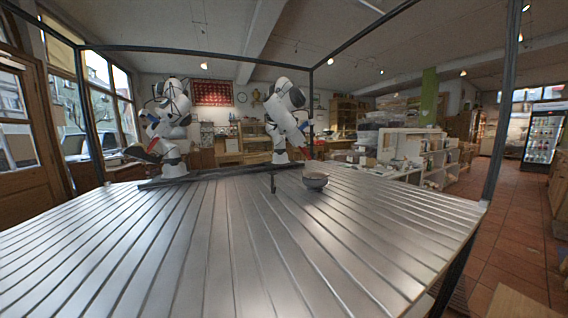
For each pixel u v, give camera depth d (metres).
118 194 0.759
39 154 1.168
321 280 0.286
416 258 0.305
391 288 0.247
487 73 3.654
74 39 1.569
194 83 3.925
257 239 0.401
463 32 2.137
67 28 1.445
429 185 2.168
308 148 4.001
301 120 5.576
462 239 0.339
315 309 0.225
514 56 0.361
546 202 1.692
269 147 3.024
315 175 0.808
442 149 2.477
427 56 3.096
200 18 1.952
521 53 2.127
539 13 1.498
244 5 1.802
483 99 5.471
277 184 0.855
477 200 2.017
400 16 1.974
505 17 1.641
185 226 0.466
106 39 2.014
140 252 0.348
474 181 2.805
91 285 0.246
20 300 0.196
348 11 1.945
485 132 5.573
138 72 3.294
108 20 1.662
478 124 4.985
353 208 0.545
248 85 4.564
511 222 1.416
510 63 0.375
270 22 1.939
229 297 0.247
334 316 0.212
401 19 2.034
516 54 0.356
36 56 1.112
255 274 0.294
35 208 1.075
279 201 0.659
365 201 0.595
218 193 0.748
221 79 4.210
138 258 0.328
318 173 0.795
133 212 0.560
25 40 1.042
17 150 0.979
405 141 2.156
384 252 0.331
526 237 1.162
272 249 0.363
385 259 0.311
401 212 0.495
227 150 2.759
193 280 0.279
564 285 0.717
